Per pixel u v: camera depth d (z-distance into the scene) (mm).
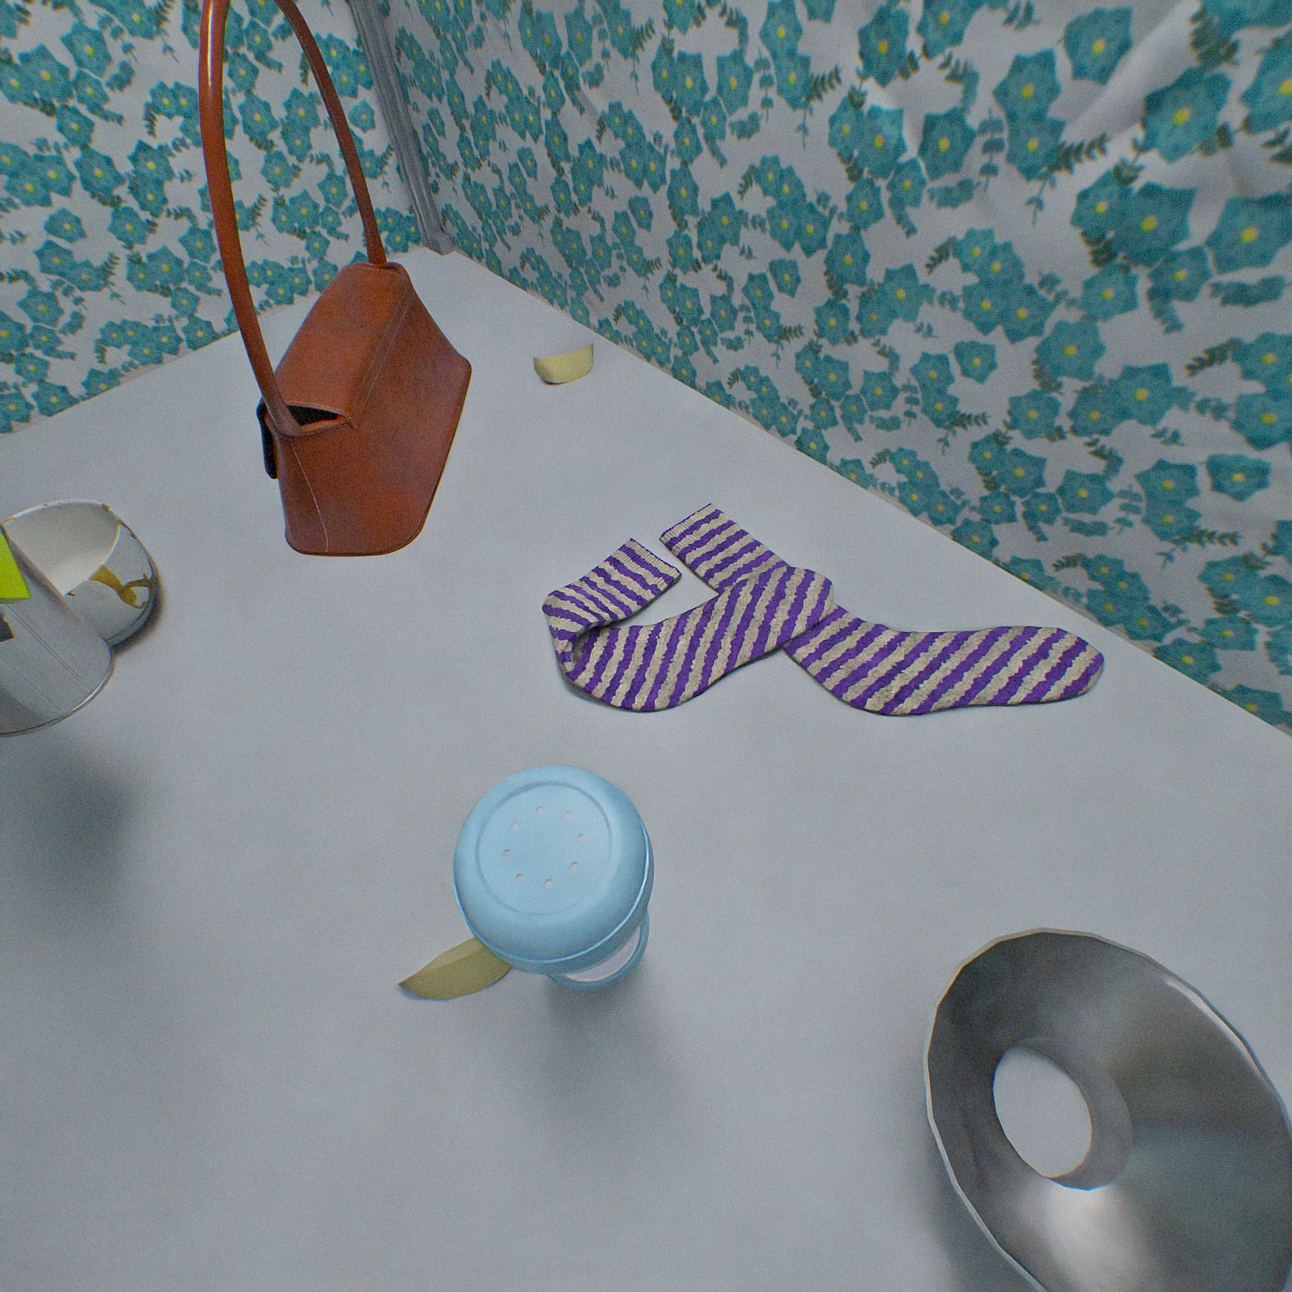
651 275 593
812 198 439
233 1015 367
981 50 329
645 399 641
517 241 713
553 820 238
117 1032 366
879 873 388
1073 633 469
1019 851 390
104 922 399
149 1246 315
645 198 545
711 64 435
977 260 387
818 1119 326
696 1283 296
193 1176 329
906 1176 312
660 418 624
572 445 611
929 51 344
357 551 547
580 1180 319
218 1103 345
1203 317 327
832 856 395
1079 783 410
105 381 696
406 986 354
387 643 500
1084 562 450
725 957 368
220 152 365
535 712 460
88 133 584
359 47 675
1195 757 414
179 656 505
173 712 478
